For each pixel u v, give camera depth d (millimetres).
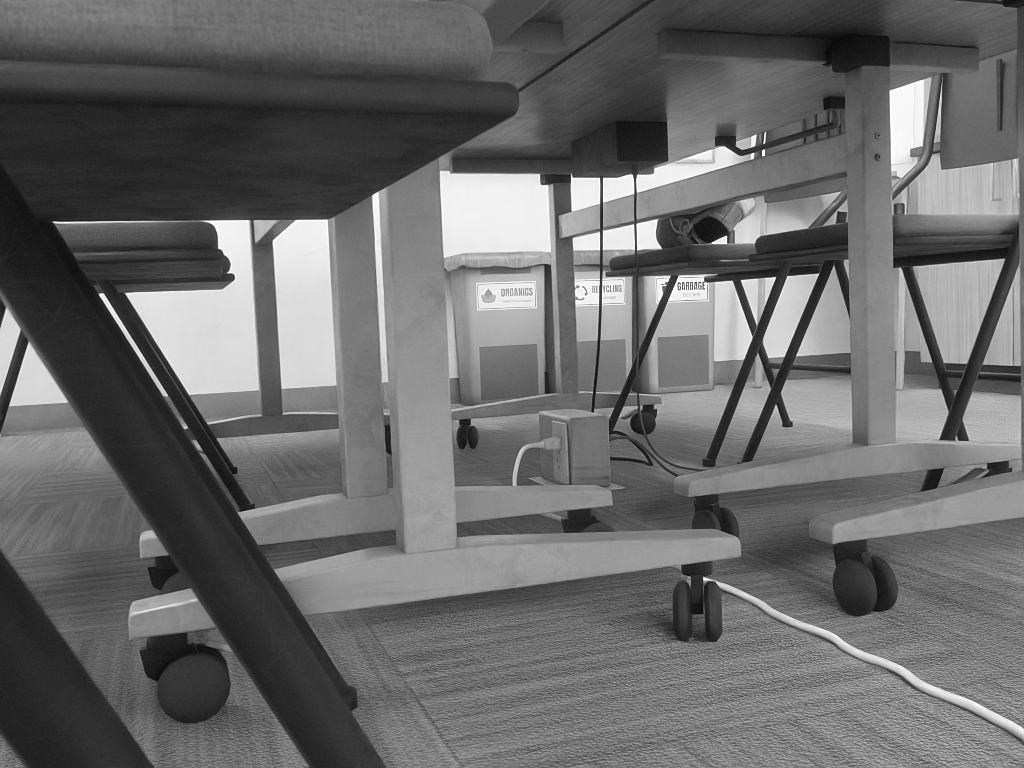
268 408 2330
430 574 905
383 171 549
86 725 224
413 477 898
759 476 1377
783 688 871
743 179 1719
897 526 1073
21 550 1560
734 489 1365
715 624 974
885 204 1425
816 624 1039
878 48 1407
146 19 363
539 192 3931
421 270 891
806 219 4339
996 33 1460
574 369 2577
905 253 1857
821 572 1238
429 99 397
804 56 1433
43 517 1834
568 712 839
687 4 1259
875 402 1436
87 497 2036
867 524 1060
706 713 825
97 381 314
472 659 979
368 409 1196
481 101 405
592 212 2334
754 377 4288
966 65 1528
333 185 597
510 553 930
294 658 339
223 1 374
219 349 3566
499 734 801
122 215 703
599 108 1887
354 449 1193
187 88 364
